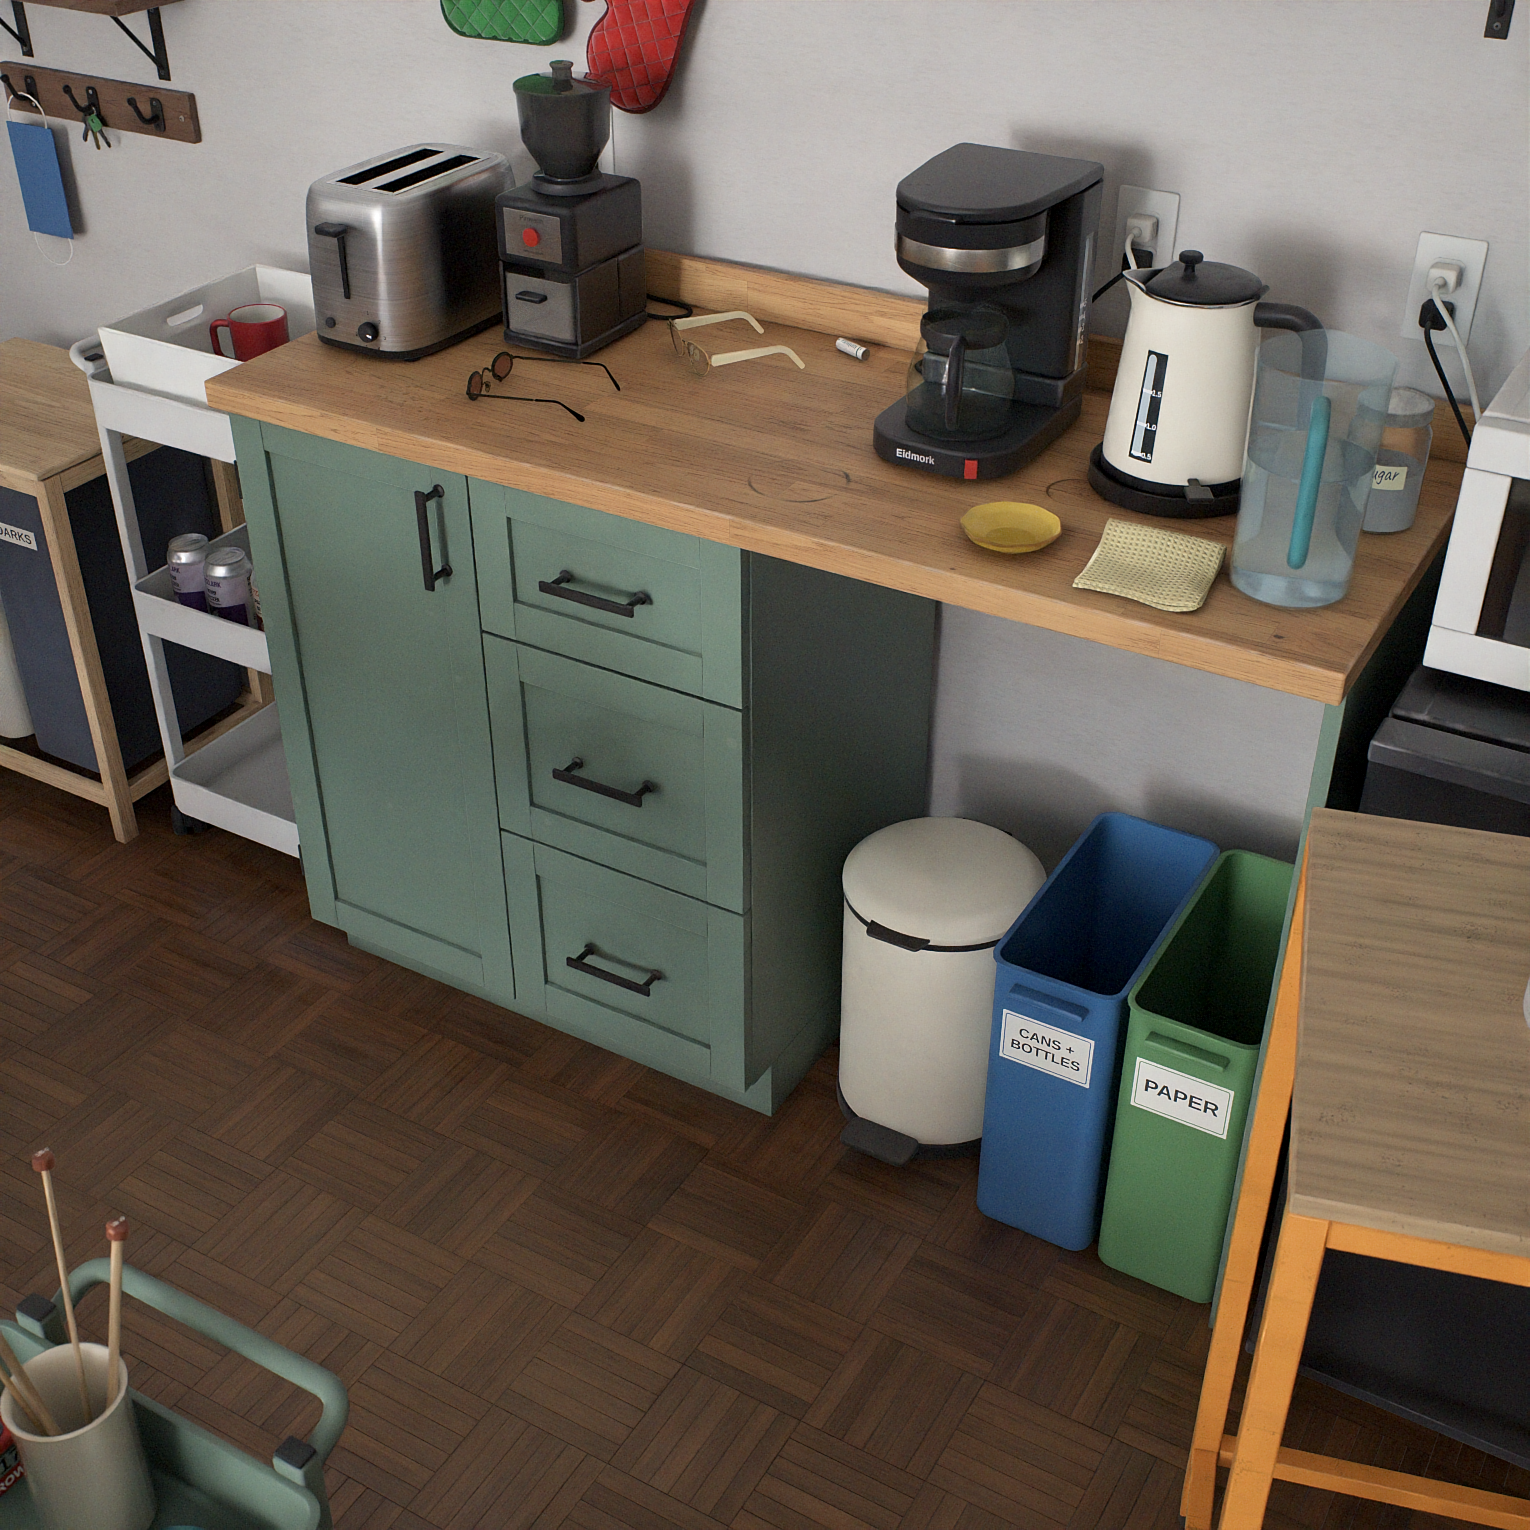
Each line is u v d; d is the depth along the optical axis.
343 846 2.578
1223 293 1.830
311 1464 1.135
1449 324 1.914
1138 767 2.472
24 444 2.723
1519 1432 1.984
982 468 1.974
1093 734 2.483
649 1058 2.551
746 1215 2.337
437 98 2.529
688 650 2.083
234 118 2.729
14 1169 2.401
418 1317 2.203
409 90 2.547
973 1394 2.114
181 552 2.702
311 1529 1.109
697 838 2.219
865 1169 2.402
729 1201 2.356
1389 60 1.909
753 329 2.368
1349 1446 2.058
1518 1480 2.024
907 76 2.178
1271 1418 1.262
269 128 2.704
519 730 2.274
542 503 2.079
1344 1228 1.159
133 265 2.982
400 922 2.594
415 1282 2.247
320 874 2.622
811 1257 2.280
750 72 2.276
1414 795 1.691
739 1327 2.192
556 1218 2.332
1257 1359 1.238
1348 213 2.001
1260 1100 1.644
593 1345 2.170
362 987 2.700
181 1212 2.340
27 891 2.888
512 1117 2.480
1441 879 1.423
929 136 2.199
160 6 2.698
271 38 2.624
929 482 1.990
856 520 1.914
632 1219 2.331
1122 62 2.046
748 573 1.999
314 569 2.335
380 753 2.442
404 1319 2.201
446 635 2.271
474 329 2.335
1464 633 1.728
